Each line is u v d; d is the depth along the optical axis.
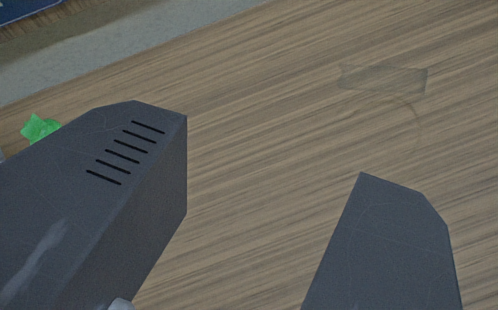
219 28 0.536
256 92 0.511
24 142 0.534
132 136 0.127
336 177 0.477
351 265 0.111
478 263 0.441
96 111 0.131
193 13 0.554
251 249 0.471
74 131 0.128
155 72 0.533
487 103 0.475
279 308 0.454
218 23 0.537
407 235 0.116
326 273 0.110
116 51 0.566
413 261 0.112
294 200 0.477
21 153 0.124
